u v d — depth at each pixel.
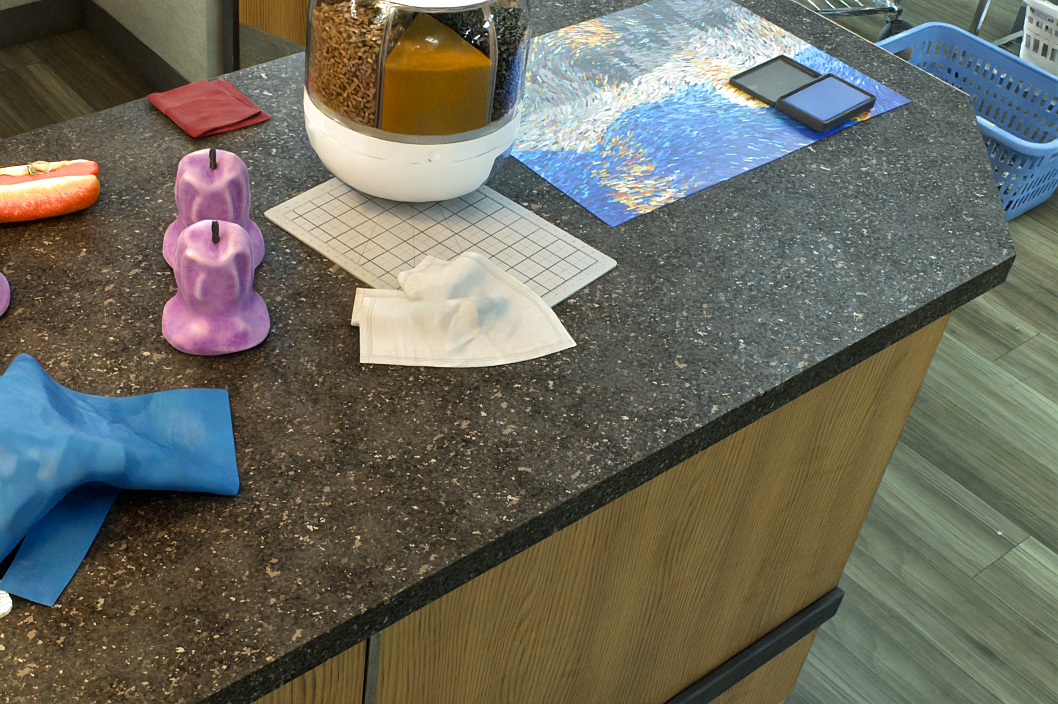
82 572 1.082
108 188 1.464
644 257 1.452
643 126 1.646
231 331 1.268
